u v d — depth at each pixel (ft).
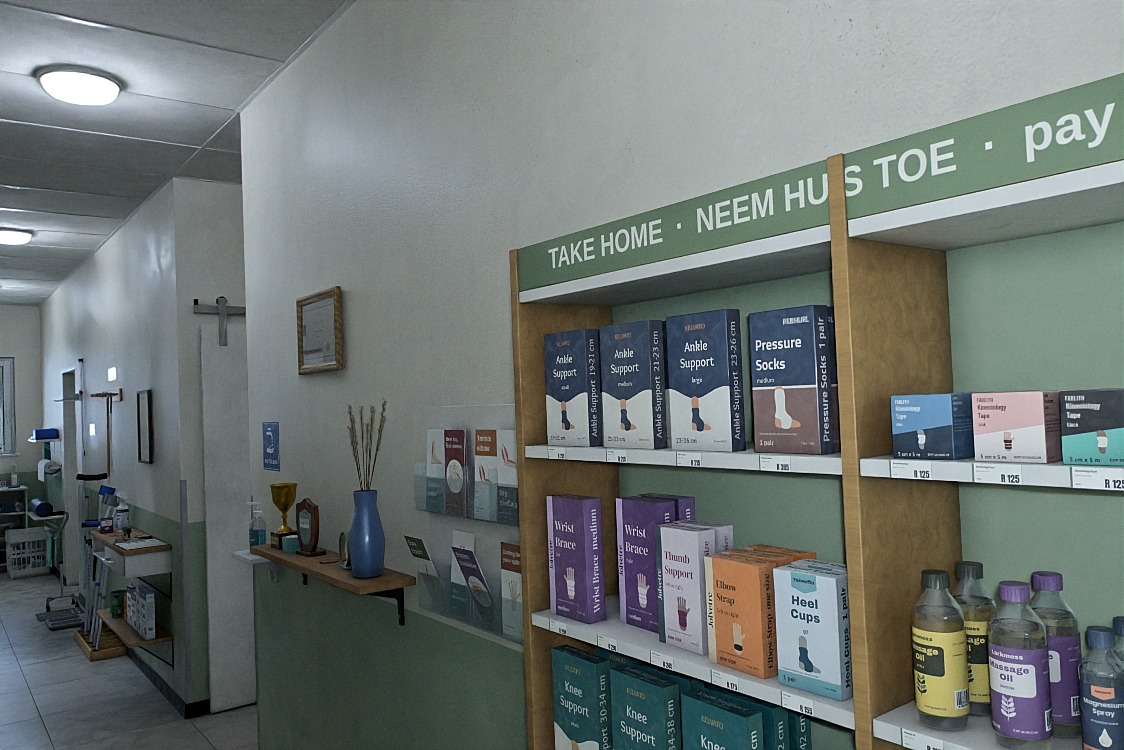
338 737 9.294
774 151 4.480
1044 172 2.698
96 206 16.796
